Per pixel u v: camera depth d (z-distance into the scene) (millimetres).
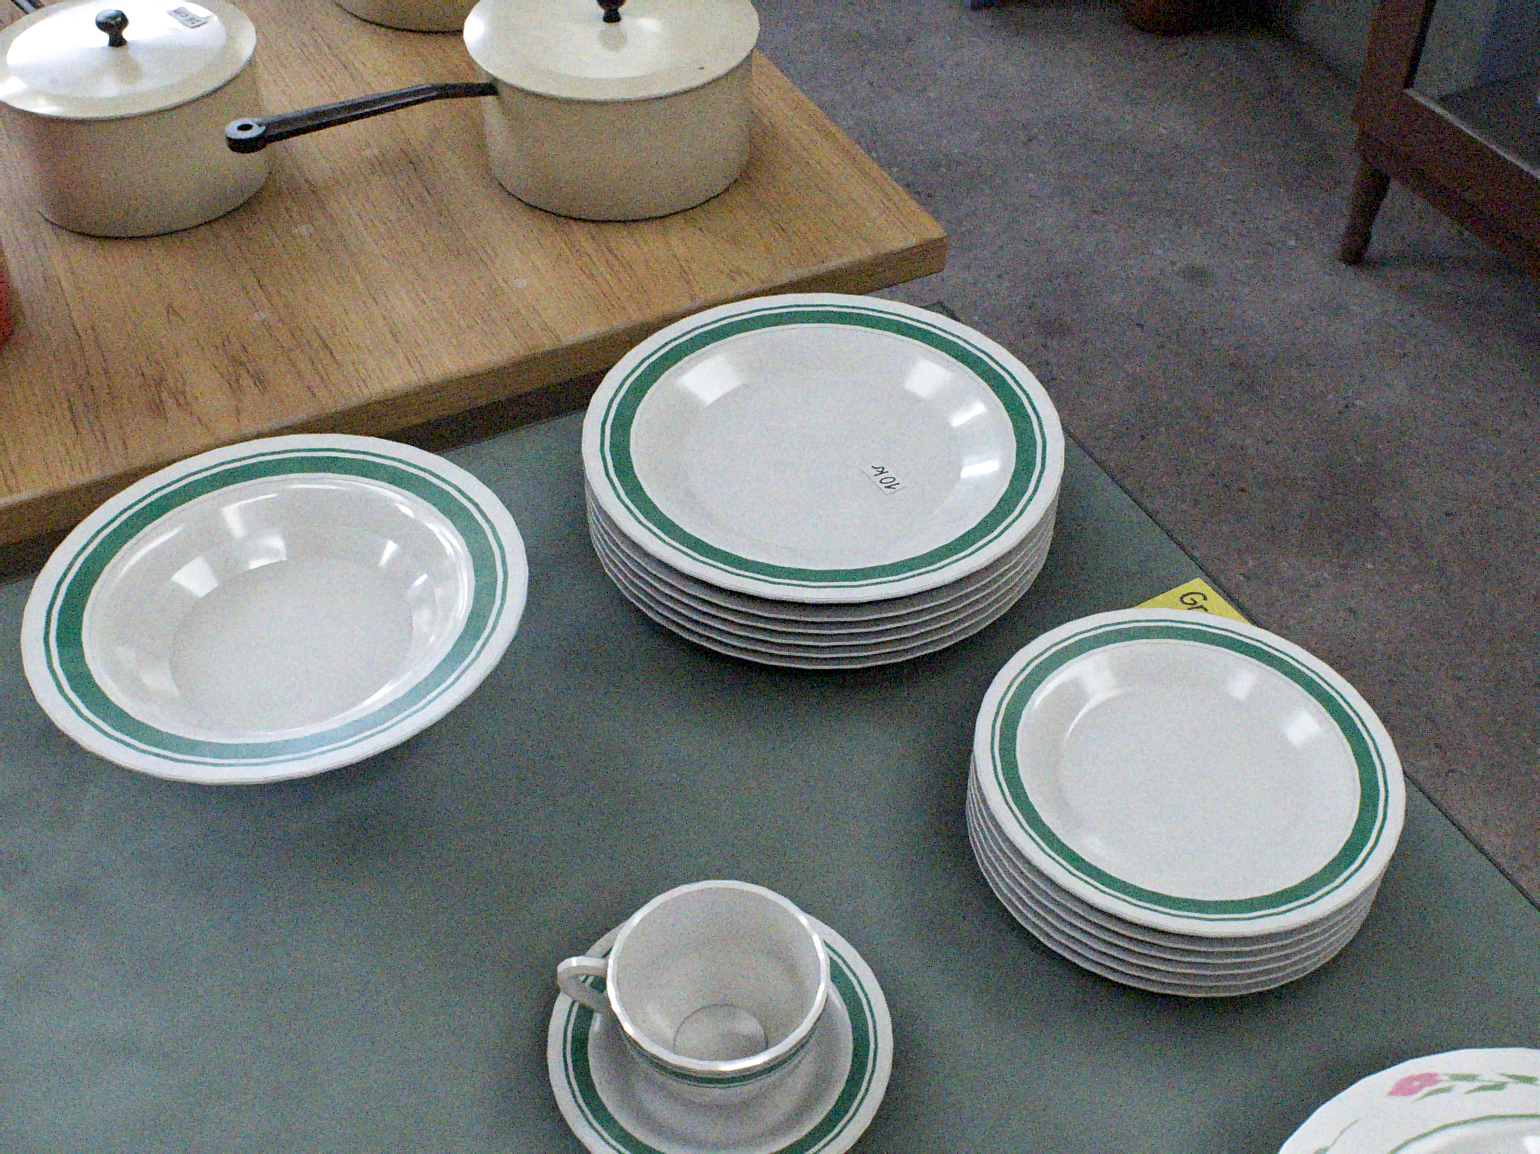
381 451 875
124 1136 701
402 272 1082
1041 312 2376
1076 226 2528
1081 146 2687
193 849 803
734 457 925
